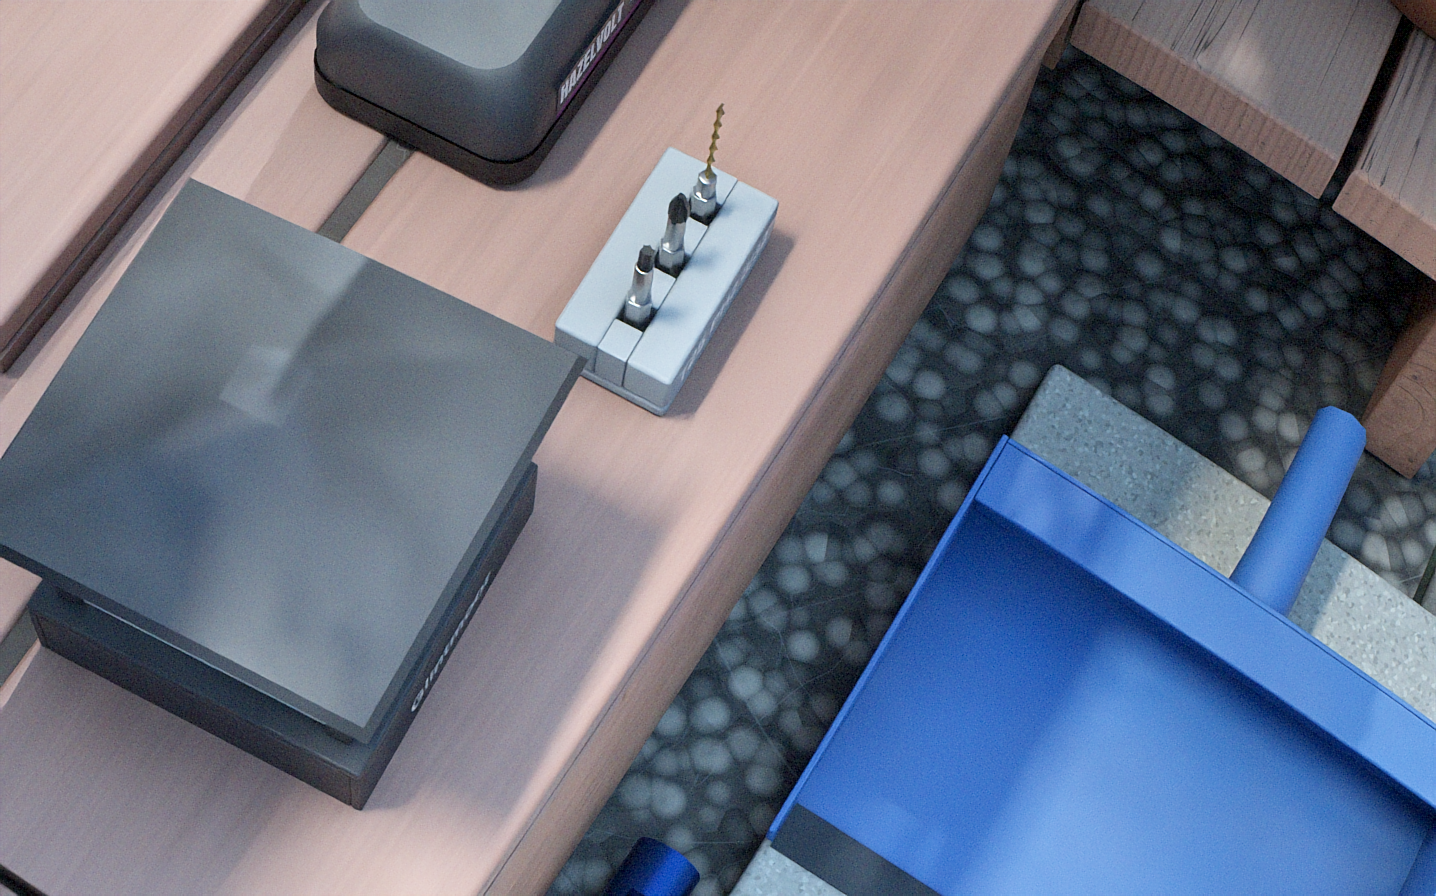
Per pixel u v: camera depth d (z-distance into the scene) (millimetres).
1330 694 947
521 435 564
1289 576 966
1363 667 1027
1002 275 1120
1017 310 1115
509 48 644
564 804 910
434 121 666
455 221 680
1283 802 1008
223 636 553
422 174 685
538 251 675
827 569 1082
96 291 681
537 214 679
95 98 671
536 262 674
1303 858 1000
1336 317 1105
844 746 1029
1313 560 978
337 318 561
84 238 667
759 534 989
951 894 1008
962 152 679
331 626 545
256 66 700
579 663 639
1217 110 941
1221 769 1014
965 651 1038
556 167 683
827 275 668
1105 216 1127
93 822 635
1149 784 1015
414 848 627
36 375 674
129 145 665
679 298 644
